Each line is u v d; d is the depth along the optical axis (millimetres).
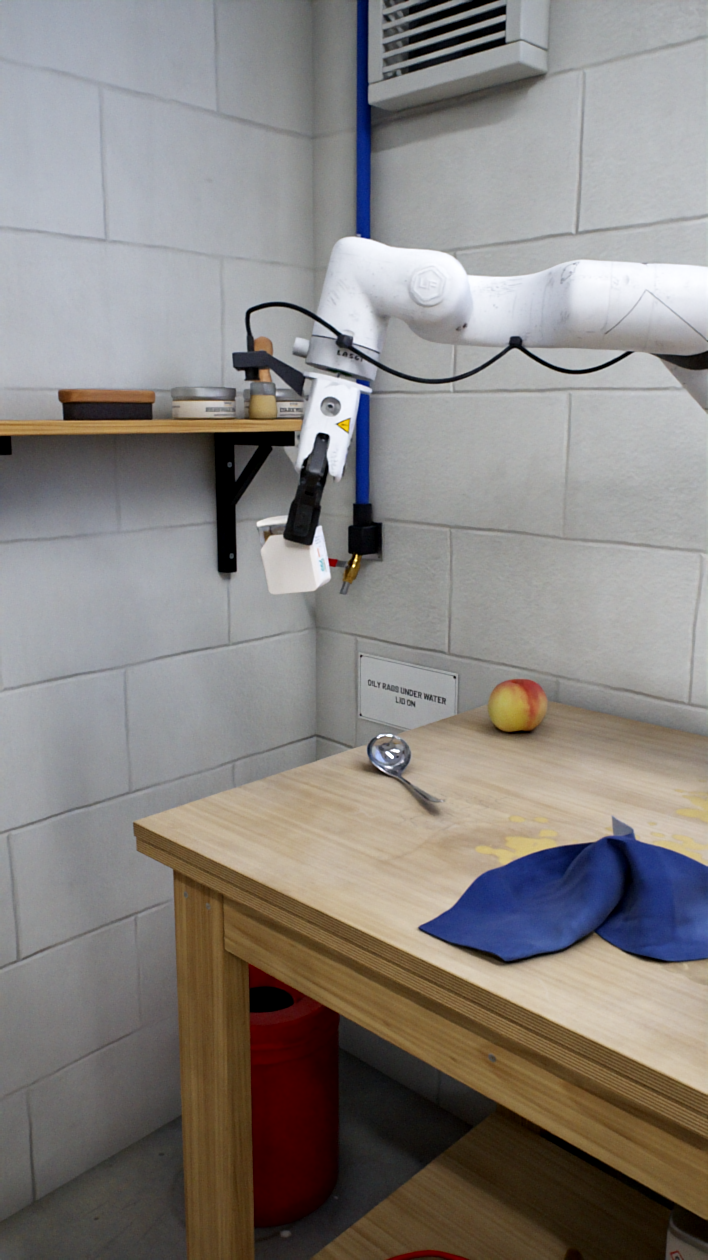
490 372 1662
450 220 1673
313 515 1073
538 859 1016
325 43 1803
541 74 1523
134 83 1586
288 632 1987
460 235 1664
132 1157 1851
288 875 1027
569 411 1571
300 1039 1638
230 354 1792
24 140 1474
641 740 1450
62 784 1671
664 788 1265
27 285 1508
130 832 1783
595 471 1555
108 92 1557
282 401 1688
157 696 1783
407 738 1457
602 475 1548
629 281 989
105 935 1775
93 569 1656
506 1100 870
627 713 1577
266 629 1944
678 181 1403
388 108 1690
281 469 1915
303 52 1814
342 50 1779
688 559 1472
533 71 1506
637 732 1486
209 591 1833
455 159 1650
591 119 1478
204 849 1087
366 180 1745
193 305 1722
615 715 1592
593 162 1485
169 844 1116
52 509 1588
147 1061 1884
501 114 1579
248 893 1033
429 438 1769
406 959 885
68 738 1667
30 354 1527
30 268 1508
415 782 1285
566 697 1650
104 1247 1651
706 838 1117
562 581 1624
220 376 1783
